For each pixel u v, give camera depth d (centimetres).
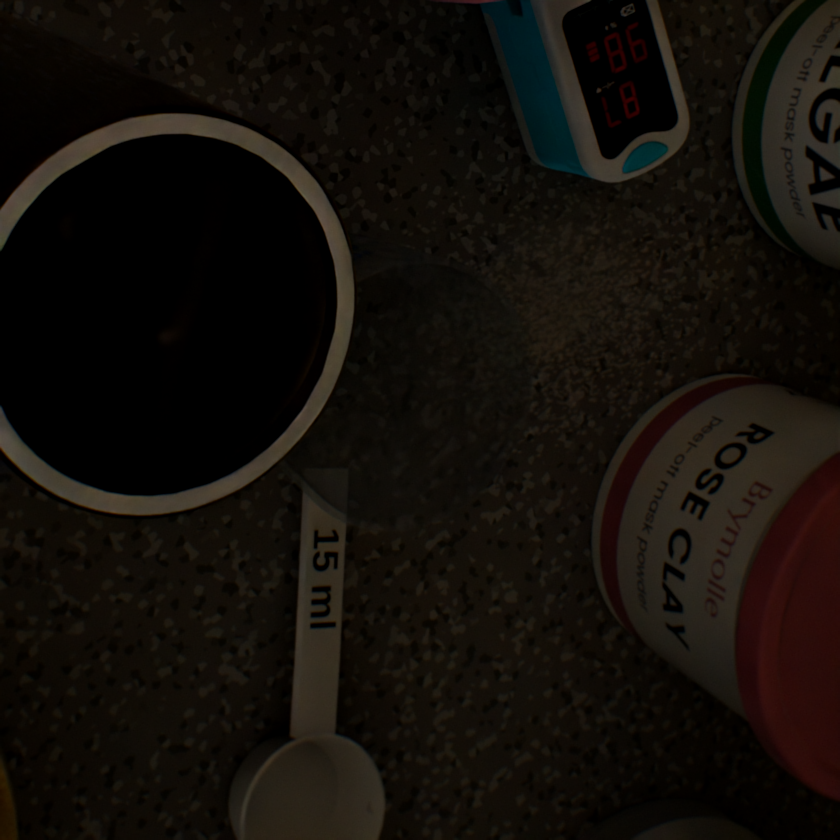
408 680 42.2
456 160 40.7
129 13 36.6
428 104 40.1
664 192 43.6
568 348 42.9
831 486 37.2
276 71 38.3
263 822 40.2
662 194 43.6
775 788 48.2
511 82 40.6
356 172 39.5
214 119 21.8
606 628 44.7
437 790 43.0
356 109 39.3
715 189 44.3
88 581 38.0
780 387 44.0
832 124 40.5
